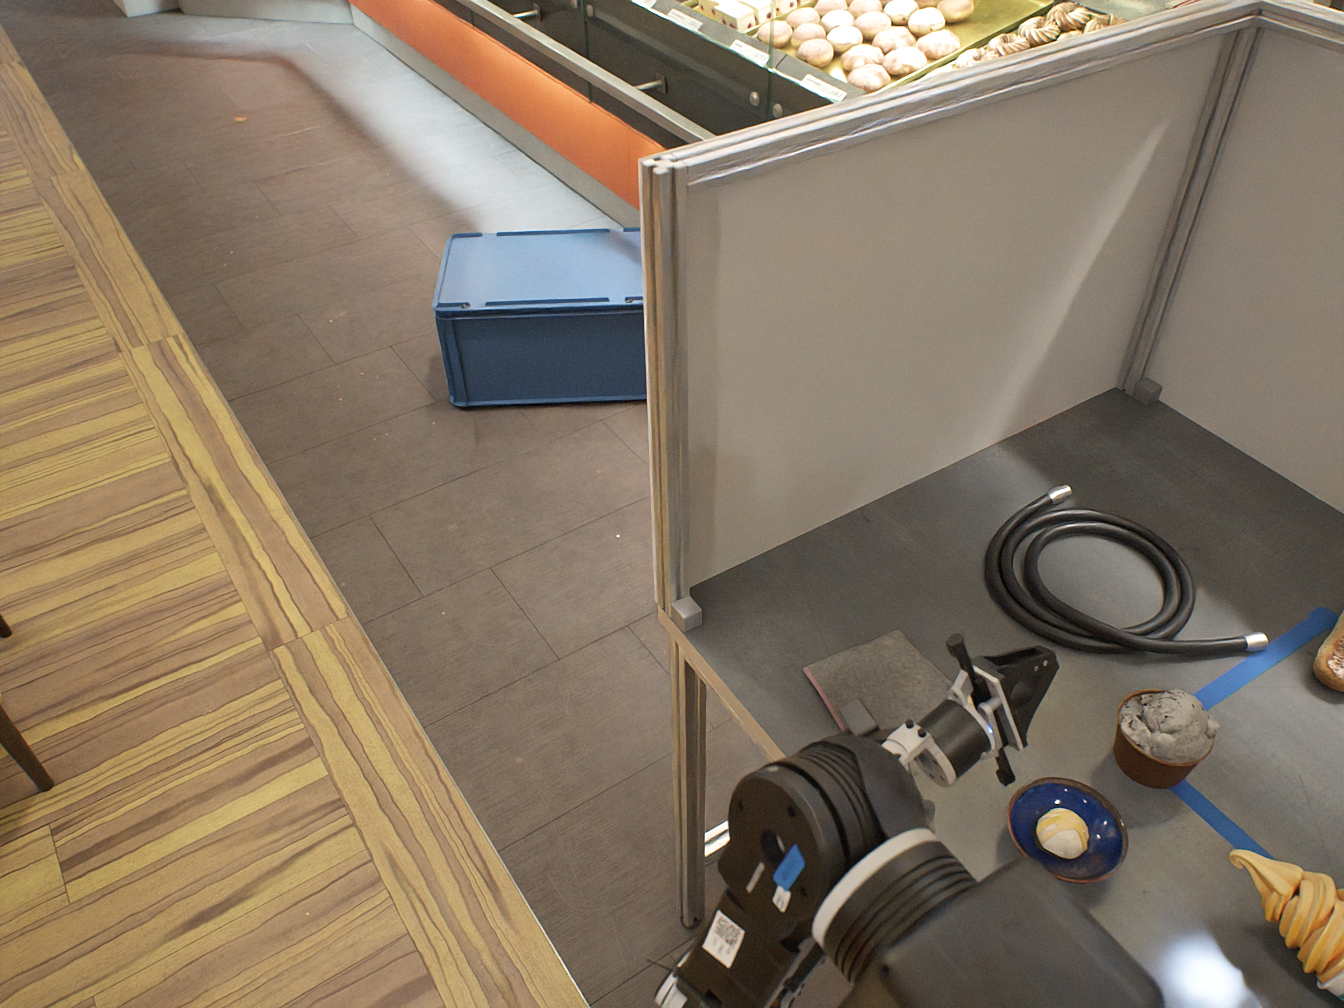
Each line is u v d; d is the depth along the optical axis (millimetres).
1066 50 1167
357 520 2648
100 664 2318
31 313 3370
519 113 4057
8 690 2269
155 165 4154
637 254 2967
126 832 2017
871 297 1242
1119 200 1401
